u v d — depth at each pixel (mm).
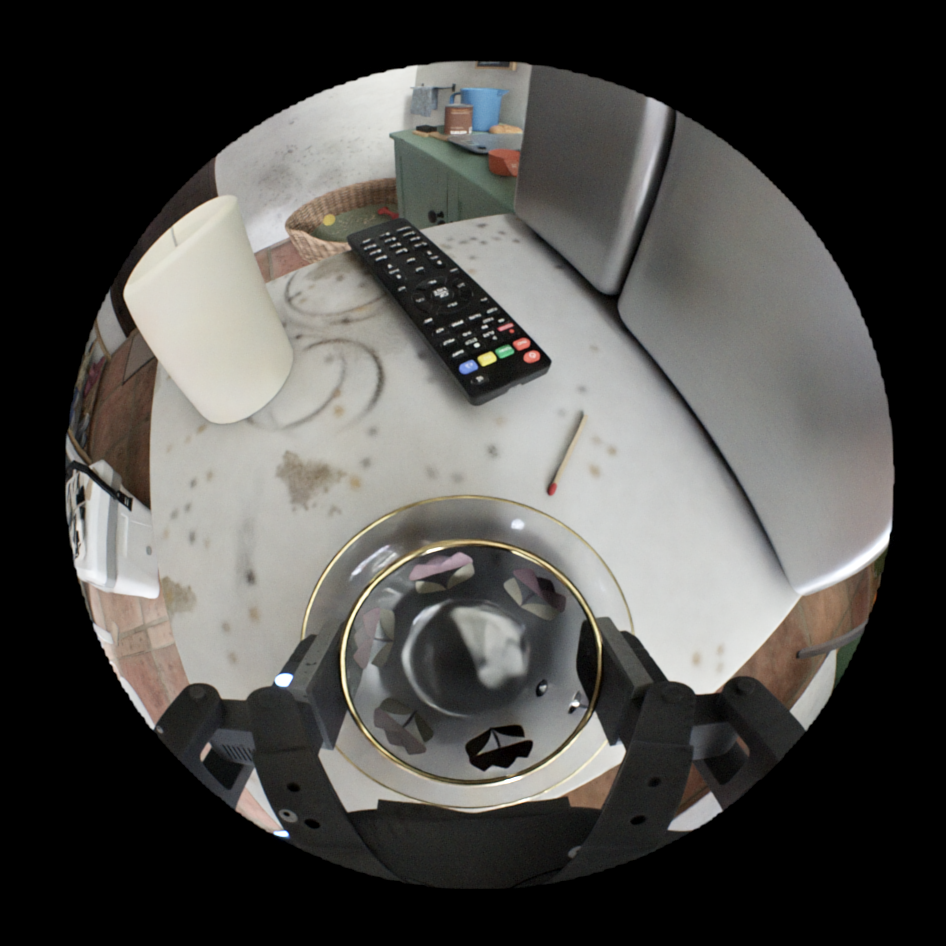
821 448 108
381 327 207
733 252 110
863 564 88
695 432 189
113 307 1038
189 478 164
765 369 125
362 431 179
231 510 159
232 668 129
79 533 474
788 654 873
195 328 117
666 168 115
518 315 215
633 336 214
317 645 89
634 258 182
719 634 145
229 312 127
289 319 209
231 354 142
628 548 162
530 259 240
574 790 737
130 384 1202
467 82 726
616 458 179
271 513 160
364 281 224
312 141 1115
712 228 113
